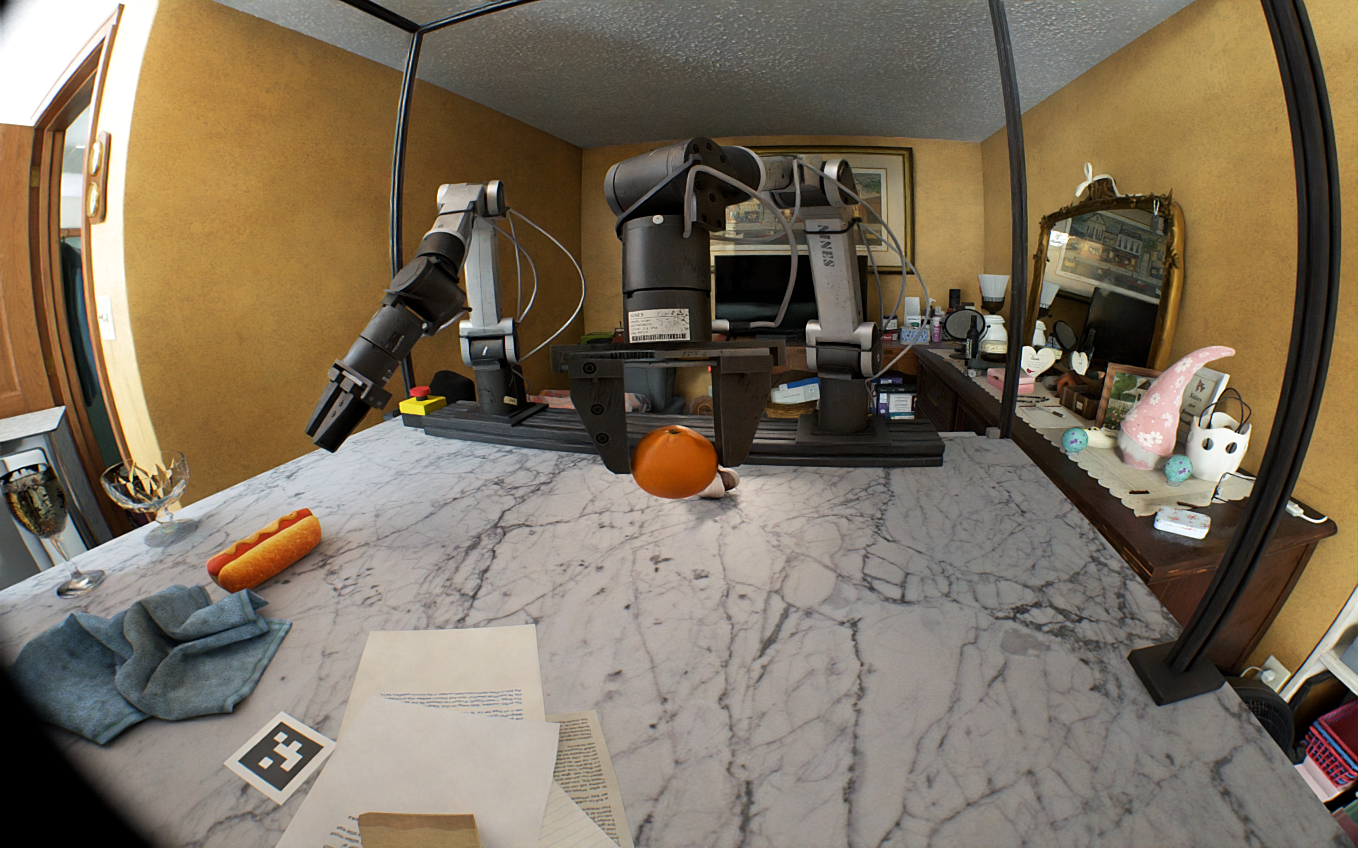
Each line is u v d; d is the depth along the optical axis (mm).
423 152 1419
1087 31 1017
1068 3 889
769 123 2370
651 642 326
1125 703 209
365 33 887
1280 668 466
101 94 399
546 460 696
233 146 688
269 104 754
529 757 191
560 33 1172
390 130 1232
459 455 688
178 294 610
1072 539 444
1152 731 177
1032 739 201
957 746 208
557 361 301
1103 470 844
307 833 85
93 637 111
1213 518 587
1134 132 1129
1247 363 779
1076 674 252
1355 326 486
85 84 450
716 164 327
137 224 486
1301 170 158
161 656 139
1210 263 898
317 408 395
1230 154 762
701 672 294
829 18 1169
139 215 487
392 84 1178
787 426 764
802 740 227
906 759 203
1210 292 906
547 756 194
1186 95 857
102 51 367
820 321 683
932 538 483
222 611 198
